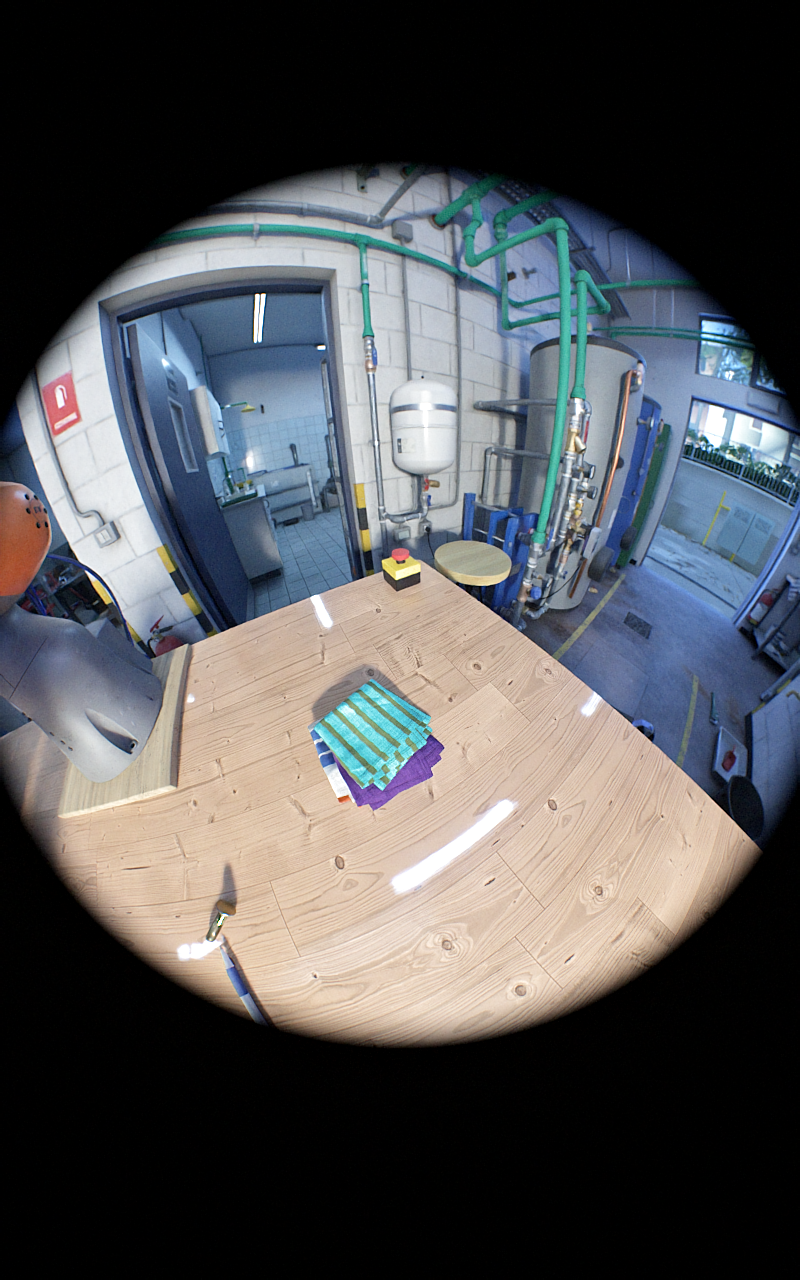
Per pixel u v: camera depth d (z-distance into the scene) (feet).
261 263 0.964
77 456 1.053
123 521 1.866
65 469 0.996
